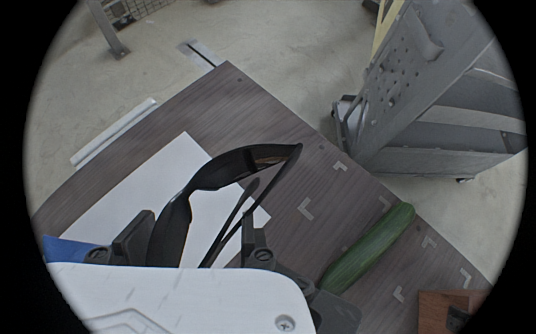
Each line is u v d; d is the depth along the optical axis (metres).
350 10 1.619
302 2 1.604
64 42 1.303
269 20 1.480
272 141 0.378
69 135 1.030
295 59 1.344
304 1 1.612
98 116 1.086
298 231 0.323
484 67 0.410
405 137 0.751
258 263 0.096
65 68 1.205
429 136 0.762
